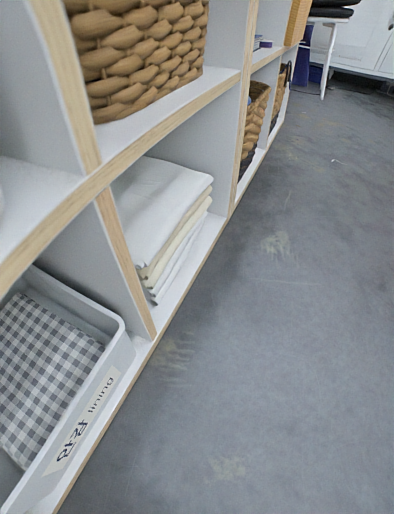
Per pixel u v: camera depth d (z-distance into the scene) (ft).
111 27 0.536
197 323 1.730
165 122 0.792
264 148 2.865
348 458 1.156
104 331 1.507
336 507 1.033
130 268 0.955
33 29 0.321
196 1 0.766
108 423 1.275
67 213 0.564
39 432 1.019
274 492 1.083
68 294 1.260
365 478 1.096
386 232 2.241
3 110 0.511
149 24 0.614
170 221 1.410
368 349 1.554
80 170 0.561
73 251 0.988
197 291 1.880
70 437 0.970
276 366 1.535
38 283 1.509
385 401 1.327
